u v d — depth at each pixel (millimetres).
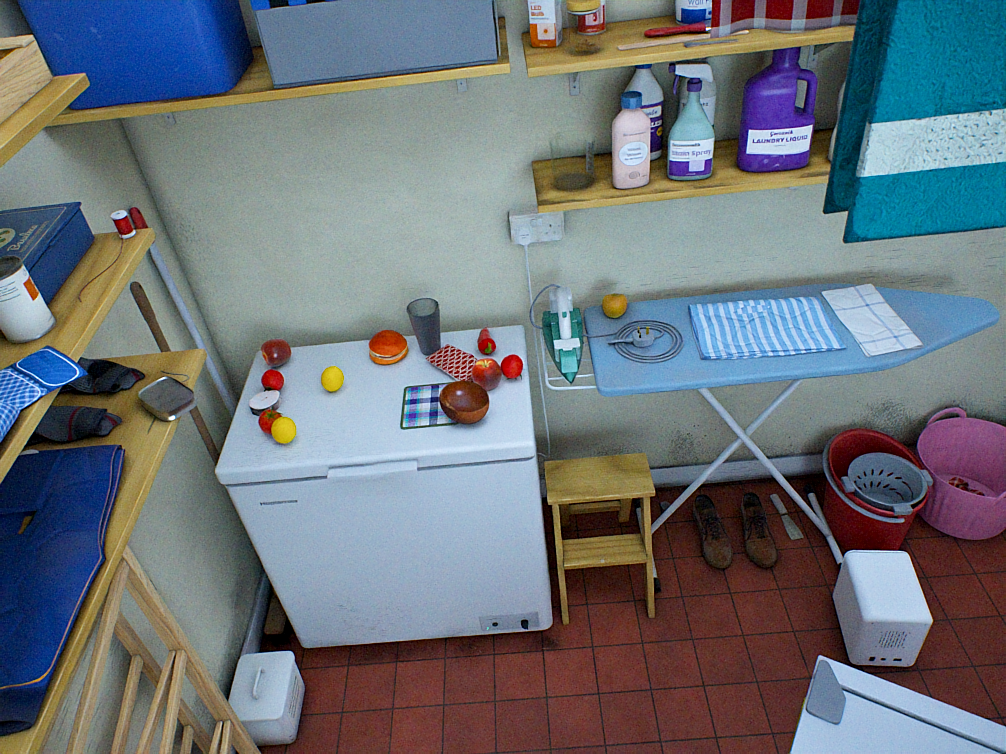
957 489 2407
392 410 2037
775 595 2466
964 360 2518
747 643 2351
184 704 1912
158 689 1655
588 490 2299
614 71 1912
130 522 1269
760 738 2133
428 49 1553
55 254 1293
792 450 2765
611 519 2768
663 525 2724
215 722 2176
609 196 1856
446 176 2078
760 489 2801
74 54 1556
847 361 1951
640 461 2366
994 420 2691
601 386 1979
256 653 2305
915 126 497
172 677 1674
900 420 2682
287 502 2014
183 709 1900
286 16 1509
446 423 1972
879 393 2601
